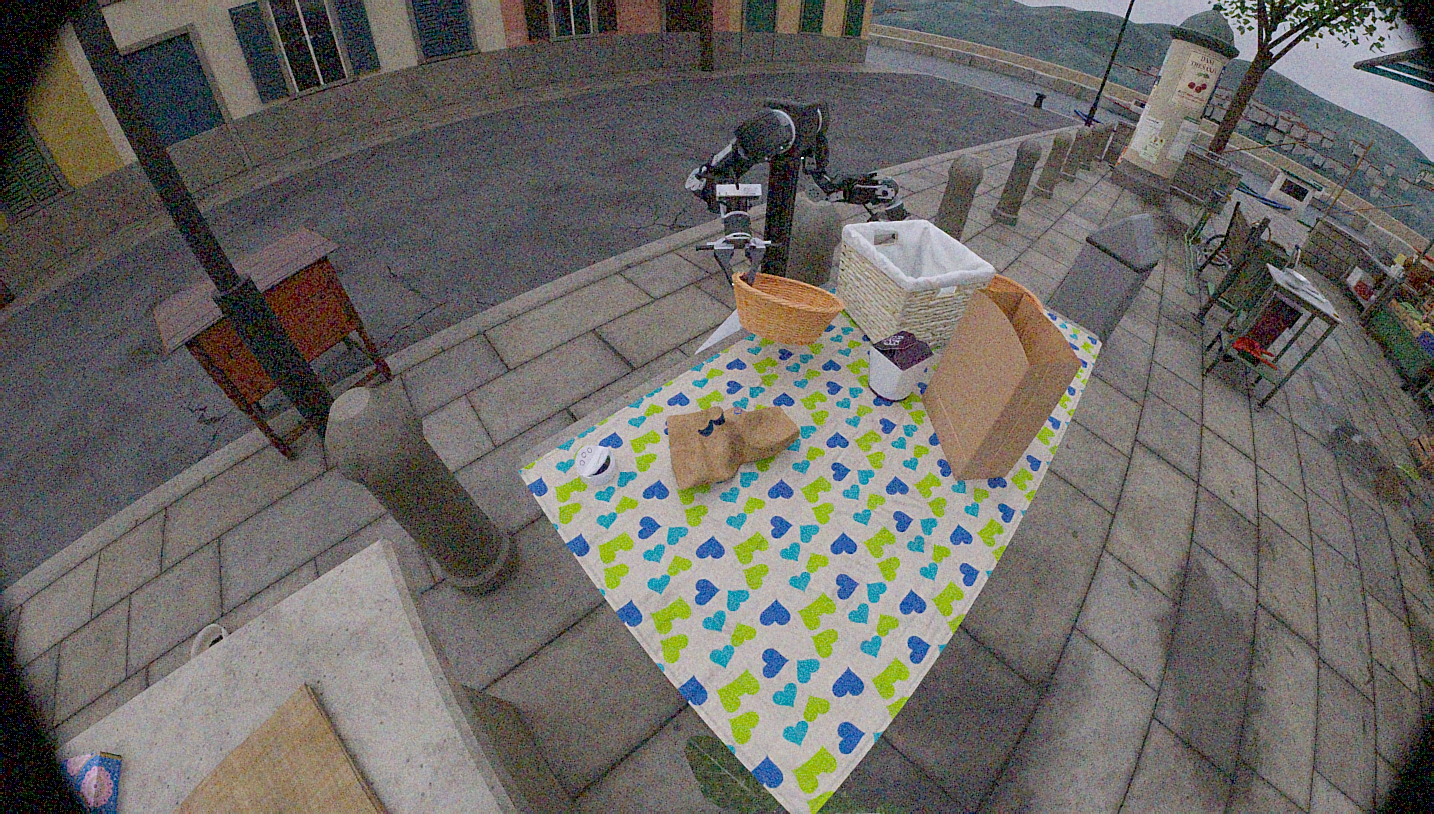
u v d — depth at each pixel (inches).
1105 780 35.56
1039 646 47.98
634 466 29.02
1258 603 48.31
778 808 36.61
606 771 38.29
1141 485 66.01
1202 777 33.25
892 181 44.58
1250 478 66.80
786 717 18.94
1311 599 47.10
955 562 24.87
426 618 22.15
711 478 26.85
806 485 28.59
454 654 44.92
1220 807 30.21
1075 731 40.08
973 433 27.23
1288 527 57.89
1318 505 61.03
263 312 41.47
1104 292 84.04
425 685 18.33
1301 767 30.28
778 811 36.40
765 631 21.98
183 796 11.15
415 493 36.86
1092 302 87.42
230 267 36.79
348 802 13.30
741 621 22.32
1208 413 80.44
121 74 19.52
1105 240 79.99
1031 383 22.85
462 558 45.42
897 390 32.91
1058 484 66.25
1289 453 71.91
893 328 35.61
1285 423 79.38
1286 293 68.02
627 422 31.63
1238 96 231.13
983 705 43.44
